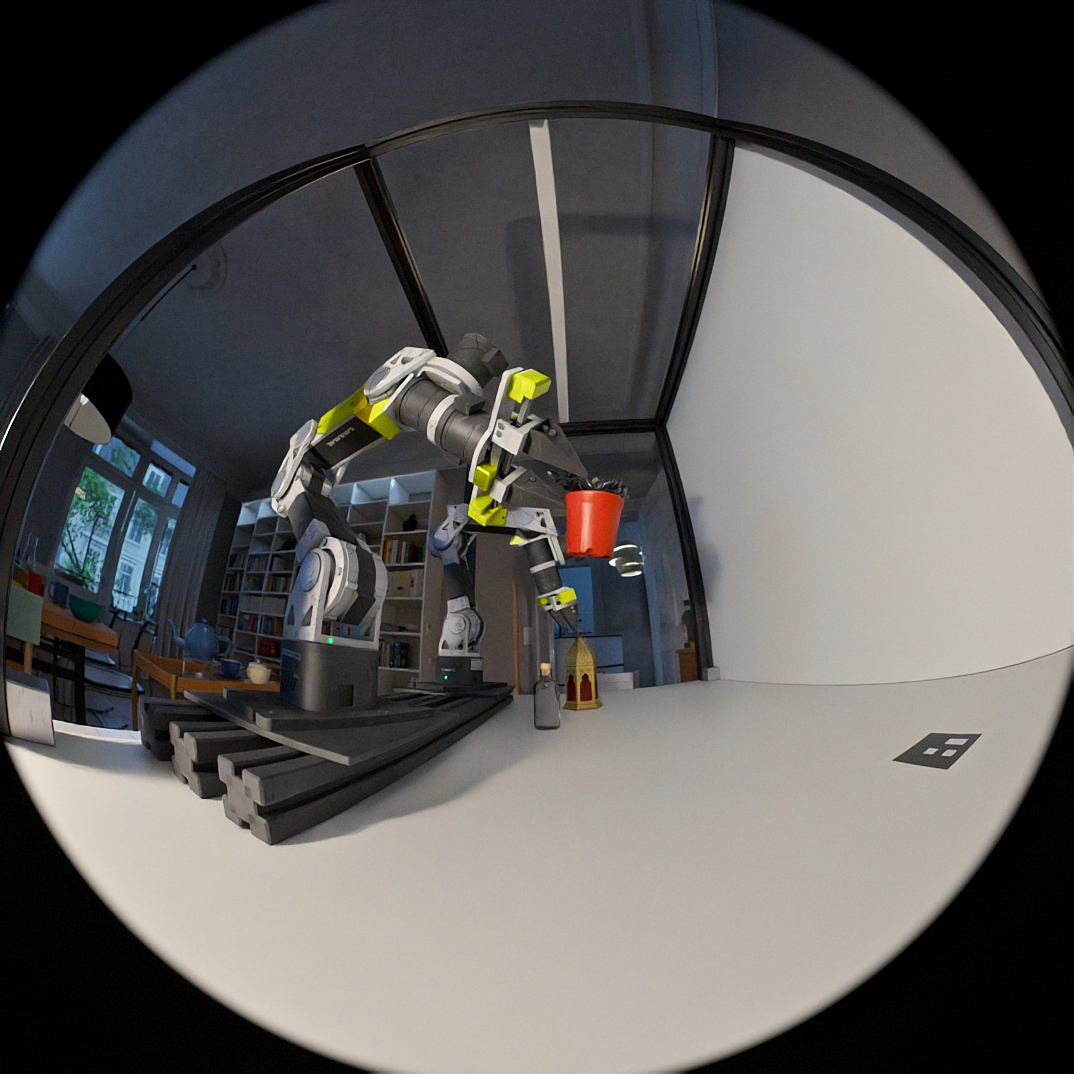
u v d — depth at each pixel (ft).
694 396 2.754
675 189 4.086
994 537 0.282
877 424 0.815
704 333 2.272
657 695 2.170
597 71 1.827
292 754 0.443
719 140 0.841
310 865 0.243
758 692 1.501
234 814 0.261
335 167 0.804
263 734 0.480
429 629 8.967
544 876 0.311
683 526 3.195
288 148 2.407
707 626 2.781
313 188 3.584
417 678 8.953
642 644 14.270
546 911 0.228
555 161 3.912
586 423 3.836
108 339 0.230
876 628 0.856
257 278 5.178
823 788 0.338
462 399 0.951
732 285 1.645
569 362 9.341
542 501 1.043
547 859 0.360
